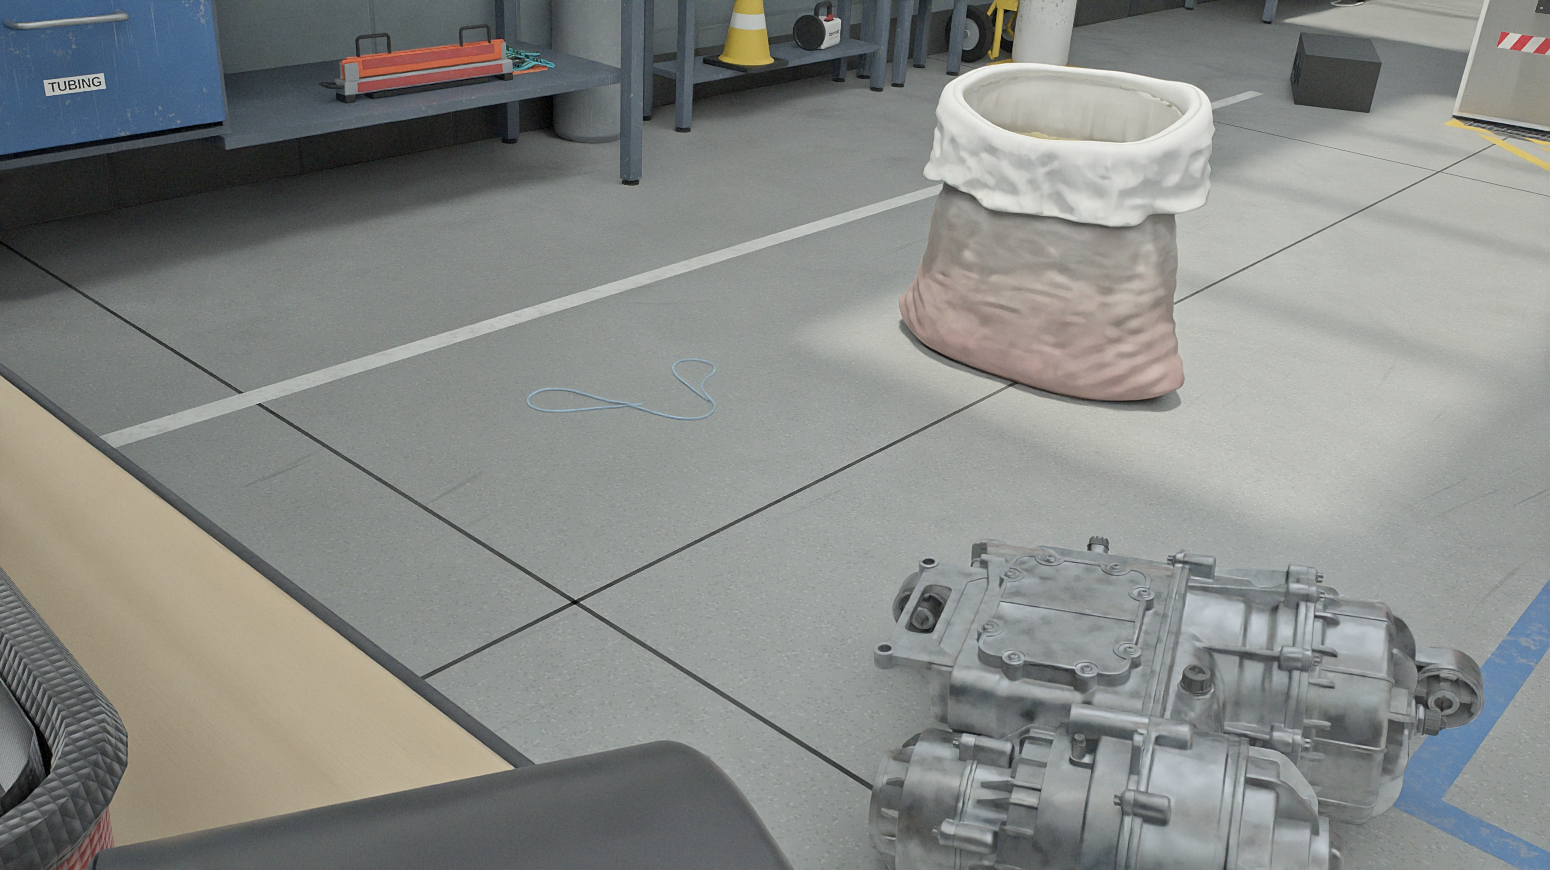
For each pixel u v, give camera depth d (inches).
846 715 62.51
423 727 8.32
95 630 9.01
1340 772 50.97
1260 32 232.61
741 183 136.50
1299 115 177.66
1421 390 99.58
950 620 53.94
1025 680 50.38
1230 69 202.40
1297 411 95.09
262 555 71.64
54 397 86.47
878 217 129.10
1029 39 190.78
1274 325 109.64
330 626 9.28
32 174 112.74
